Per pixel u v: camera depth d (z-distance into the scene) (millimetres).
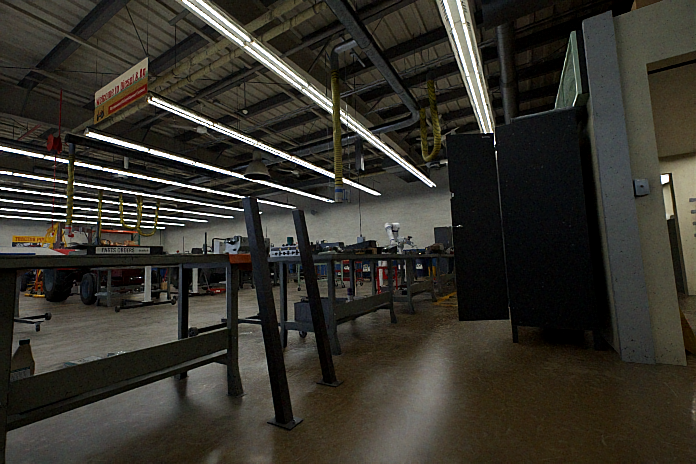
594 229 2706
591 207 2743
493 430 1356
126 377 1401
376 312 4505
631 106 2246
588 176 2750
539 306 2611
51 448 1354
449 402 1630
